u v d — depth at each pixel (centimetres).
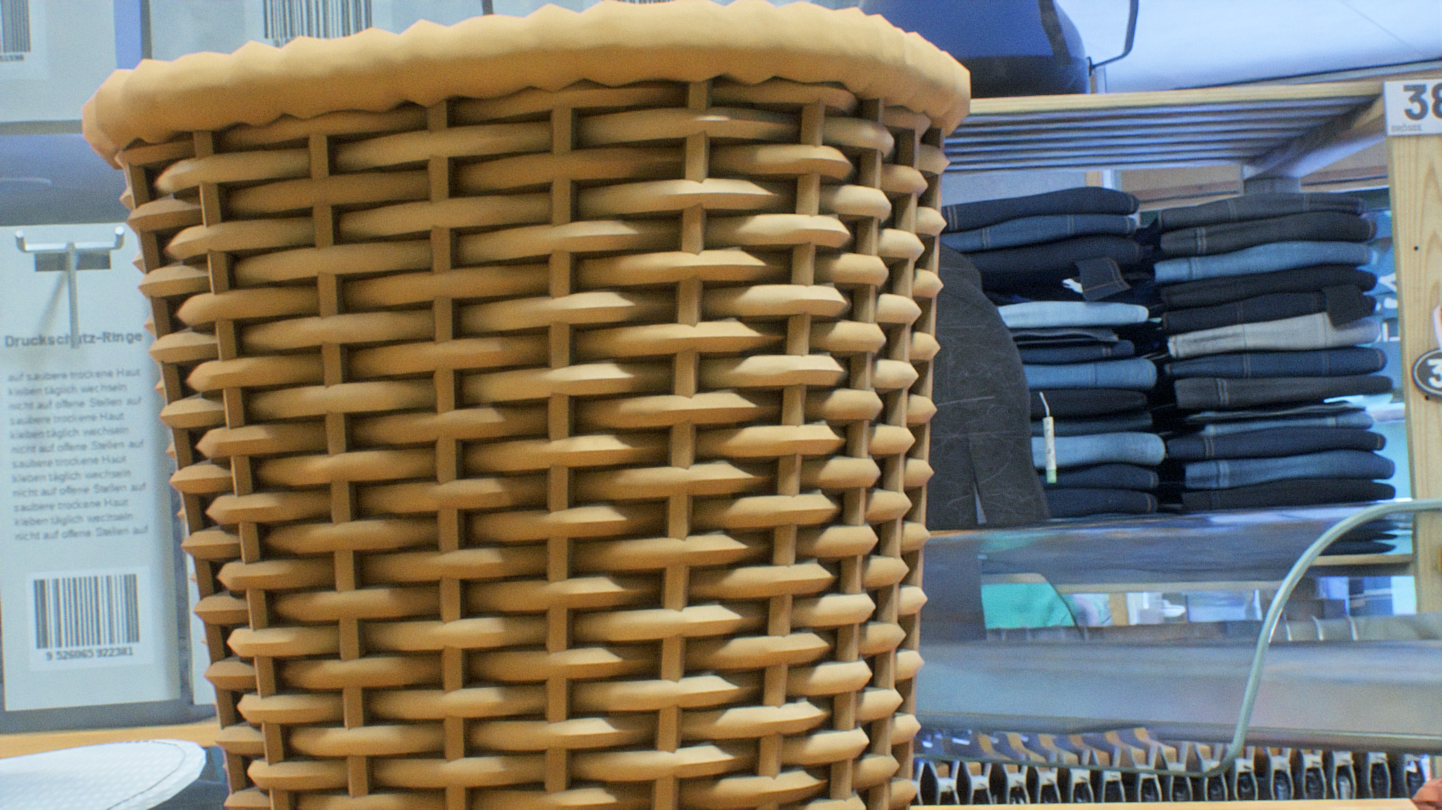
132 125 55.9
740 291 53.5
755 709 54.0
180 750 84.0
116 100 56.3
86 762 82.6
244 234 55.1
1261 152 319.8
